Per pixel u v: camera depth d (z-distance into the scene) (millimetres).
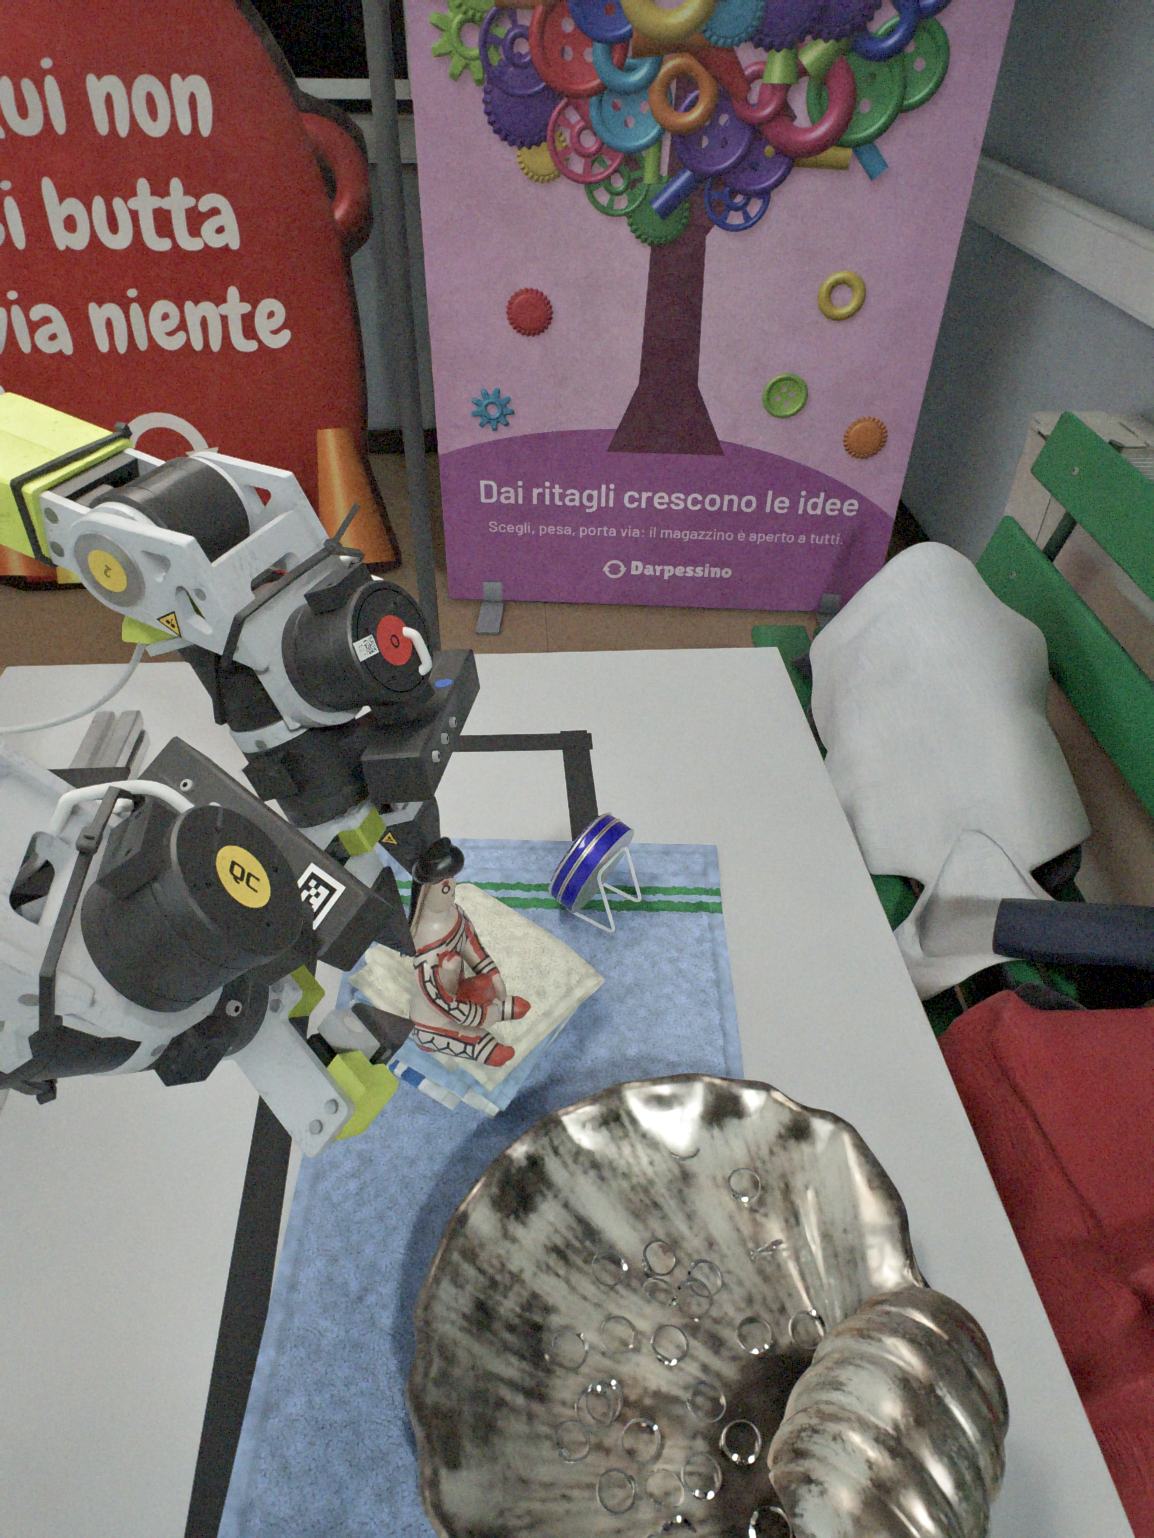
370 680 442
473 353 2269
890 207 2049
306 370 2450
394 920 532
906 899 1294
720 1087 614
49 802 336
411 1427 514
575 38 1883
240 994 400
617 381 2299
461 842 847
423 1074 654
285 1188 615
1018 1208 880
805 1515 411
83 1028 319
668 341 2238
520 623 2618
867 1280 531
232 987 397
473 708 1000
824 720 1410
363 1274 573
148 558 432
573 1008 686
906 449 2378
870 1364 449
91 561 440
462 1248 539
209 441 2521
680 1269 564
